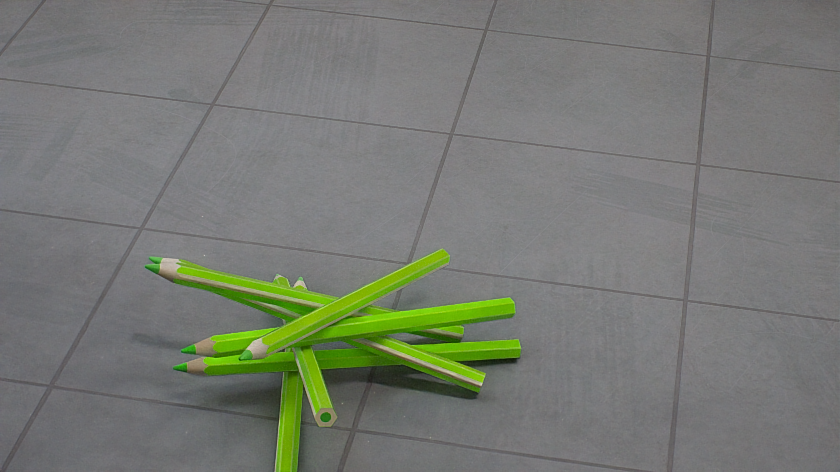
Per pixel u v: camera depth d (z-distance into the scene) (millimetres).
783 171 1126
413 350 917
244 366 904
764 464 887
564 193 1093
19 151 1106
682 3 1324
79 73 1193
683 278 1021
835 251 1052
